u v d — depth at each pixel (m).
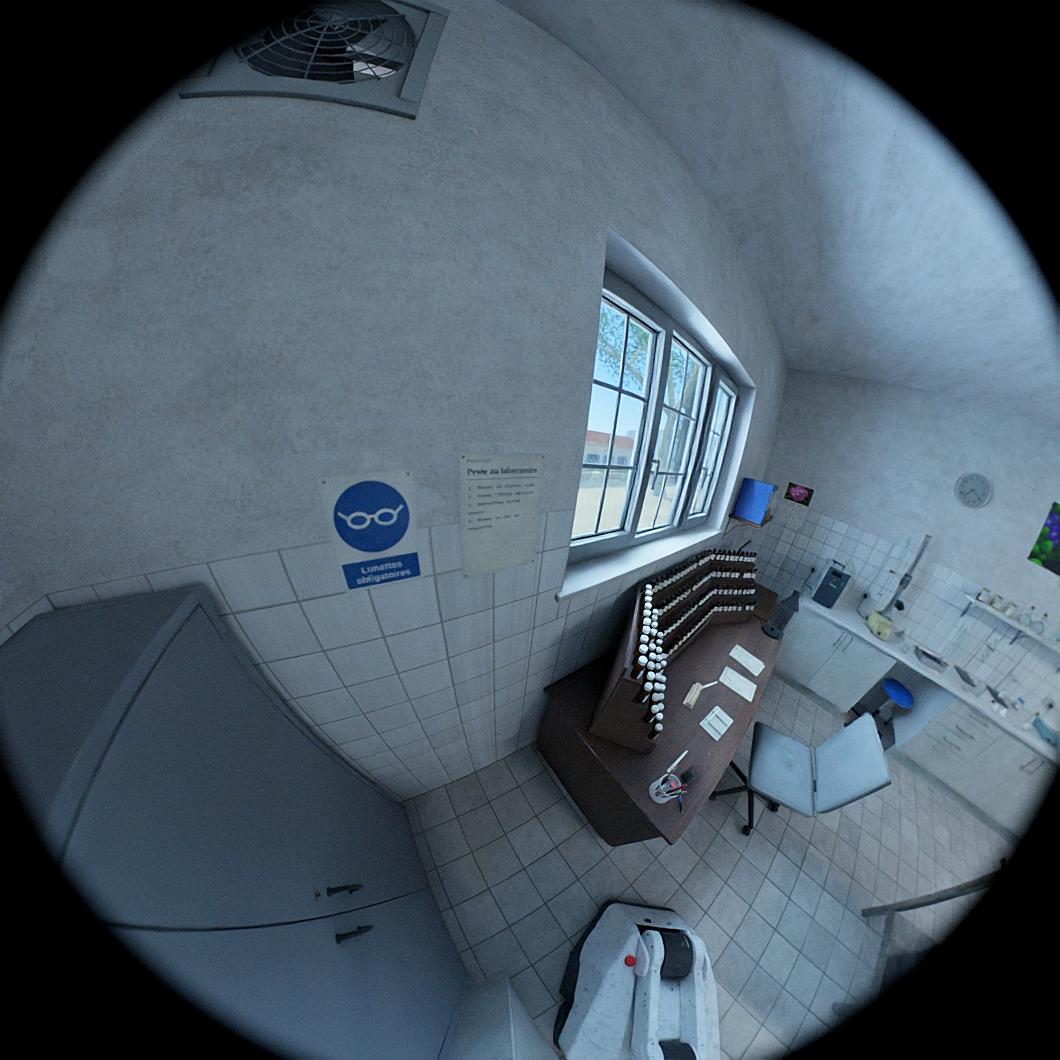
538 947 0.362
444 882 0.591
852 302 0.510
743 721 0.811
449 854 0.717
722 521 1.596
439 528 0.494
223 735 0.183
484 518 0.539
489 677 0.796
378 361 0.312
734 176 0.286
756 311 0.868
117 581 0.142
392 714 0.626
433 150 0.157
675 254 0.479
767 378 1.260
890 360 0.655
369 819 0.488
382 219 0.200
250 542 0.296
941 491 0.651
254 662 0.350
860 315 0.545
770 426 1.667
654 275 0.514
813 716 1.254
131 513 0.148
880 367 0.779
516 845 0.797
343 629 0.452
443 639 0.618
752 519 1.506
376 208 0.185
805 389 1.496
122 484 0.129
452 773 1.018
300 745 0.371
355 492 0.376
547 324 0.424
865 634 1.027
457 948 0.331
